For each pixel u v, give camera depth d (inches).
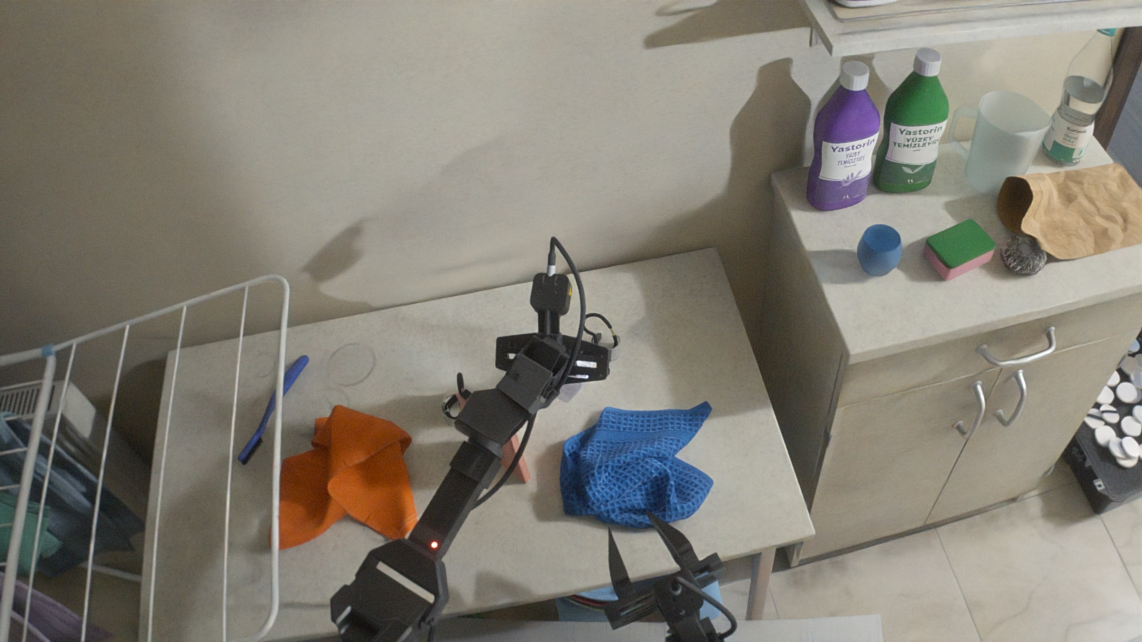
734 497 47.05
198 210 45.55
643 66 47.29
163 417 48.80
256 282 44.46
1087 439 77.19
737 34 47.30
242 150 43.60
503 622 48.50
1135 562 73.60
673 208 56.28
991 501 73.57
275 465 36.82
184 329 52.08
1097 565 73.59
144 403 56.27
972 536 75.95
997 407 58.74
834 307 48.37
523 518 45.88
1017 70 54.80
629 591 37.76
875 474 61.41
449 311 55.10
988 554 74.73
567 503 46.07
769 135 53.66
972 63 53.35
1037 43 53.39
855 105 47.48
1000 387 56.47
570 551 44.71
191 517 44.50
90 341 50.24
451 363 52.45
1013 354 53.43
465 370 52.15
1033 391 58.55
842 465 58.64
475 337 53.80
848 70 46.48
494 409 37.59
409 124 45.79
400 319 54.57
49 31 34.56
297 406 49.93
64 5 33.96
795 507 46.68
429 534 35.02
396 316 54.72
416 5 40.60
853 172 51.16
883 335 47.14
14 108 36.65
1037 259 49.40
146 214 44.52
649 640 48.13
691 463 48.40
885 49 40.96
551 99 47.28
